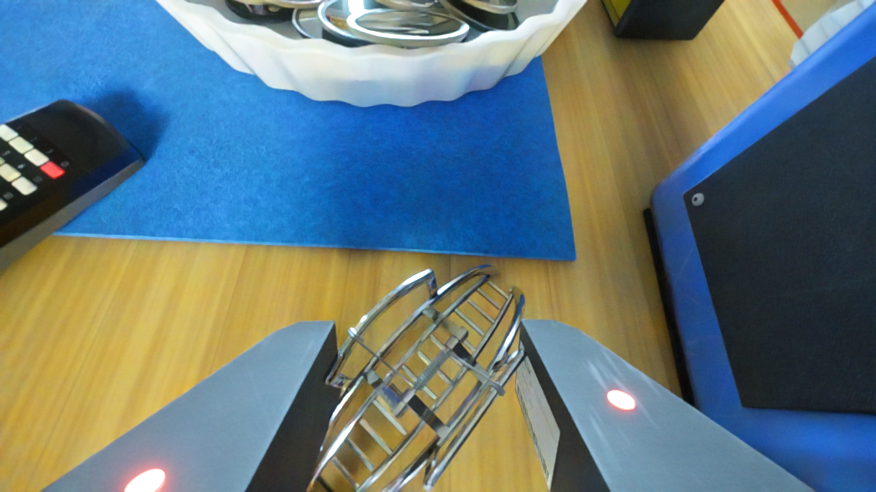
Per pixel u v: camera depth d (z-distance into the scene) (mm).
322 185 154
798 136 95
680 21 218
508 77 198
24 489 103
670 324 141
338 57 136
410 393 82
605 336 139
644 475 51
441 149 169
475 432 120
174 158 155
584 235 159
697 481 50
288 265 141
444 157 166
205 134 162
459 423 85
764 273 100
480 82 178
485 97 189
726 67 226
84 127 140
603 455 54
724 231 115
